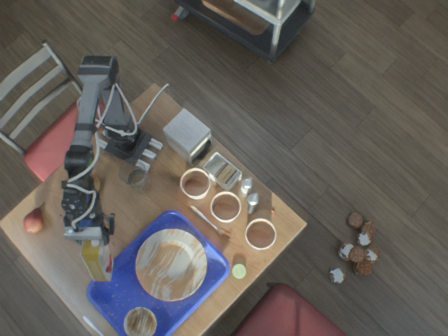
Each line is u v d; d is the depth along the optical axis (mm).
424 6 2578
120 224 1423
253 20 2317
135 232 1415
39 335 2000
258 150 2286
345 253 2062
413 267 2101
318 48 2476
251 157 2275
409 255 2120
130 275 1371
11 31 2519
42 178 1750
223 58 2453
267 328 1566
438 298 2054
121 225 1422
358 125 2331
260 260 1389
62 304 2046
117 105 1259
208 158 1493
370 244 2137
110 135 1347
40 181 2234
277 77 2417
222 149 1502
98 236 1051
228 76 2418
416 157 2276
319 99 2377
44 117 2344
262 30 2288
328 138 2308
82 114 1042
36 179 2237
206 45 2479
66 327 2014
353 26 2524
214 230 1418
